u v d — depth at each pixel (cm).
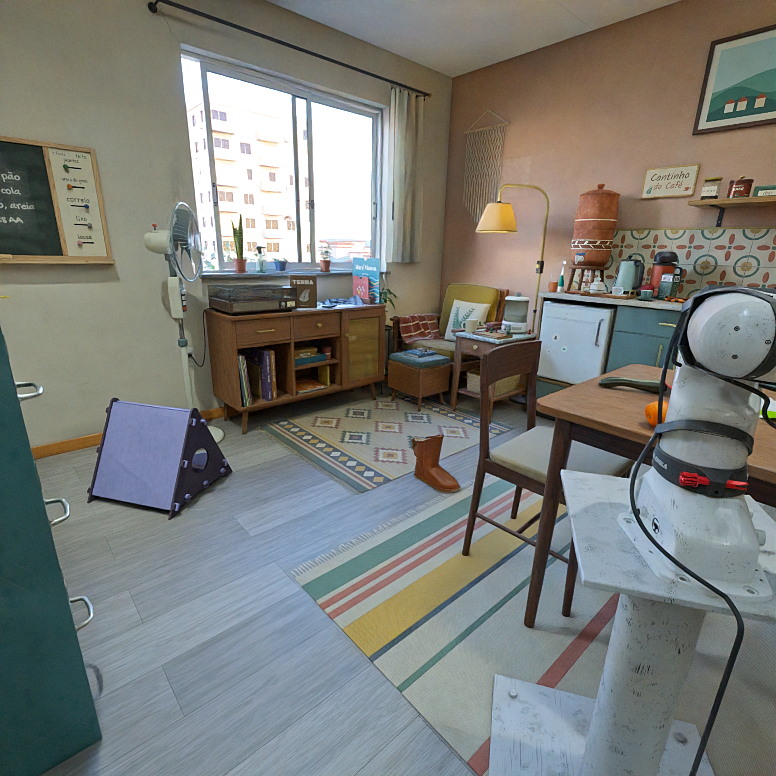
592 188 300.4
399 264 376.5
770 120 228.0
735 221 247.5
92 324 240.2
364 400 341.8
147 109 233.2
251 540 176.2
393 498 208.7
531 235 339.5
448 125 375.2
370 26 281.7
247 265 297.5
